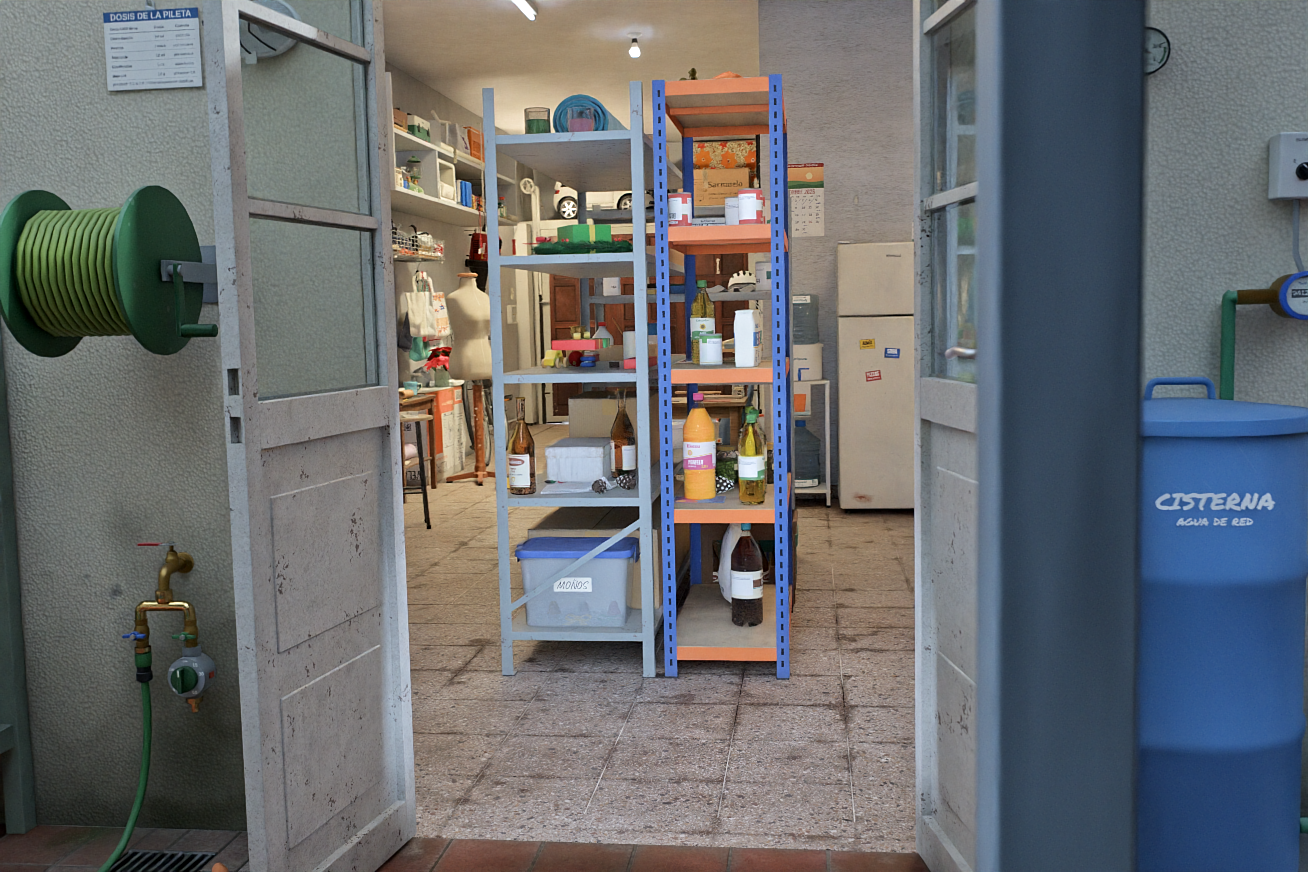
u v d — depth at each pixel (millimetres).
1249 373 2414
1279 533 2055
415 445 8466
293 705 2260
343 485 2432
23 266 2365
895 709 3513
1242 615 2049
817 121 7287
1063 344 861
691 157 4592
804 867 2528
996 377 871
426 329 8796
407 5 7407
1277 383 2409
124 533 2744
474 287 8460
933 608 2464
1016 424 870
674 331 12945
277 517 2208
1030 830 896
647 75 9743
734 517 3794
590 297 5391
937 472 2397
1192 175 2393
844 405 6778
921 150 2398
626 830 2730
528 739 3334
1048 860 896
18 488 2766
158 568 2742
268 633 2153
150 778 2792
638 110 3713
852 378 6759
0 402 2716
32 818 2811
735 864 2549
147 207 2398
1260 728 2074
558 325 13083
